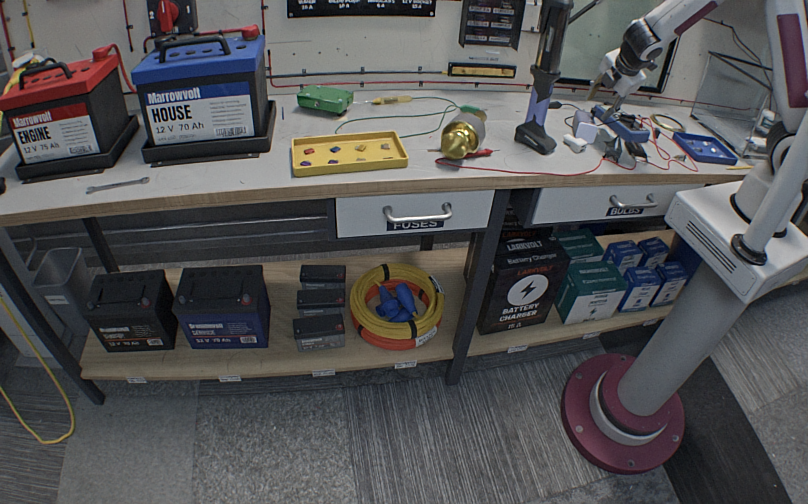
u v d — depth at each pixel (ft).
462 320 3.980
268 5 3.070
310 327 4.099
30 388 3.824
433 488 3.772
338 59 3.504
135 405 4.024
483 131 2.934
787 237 2.450
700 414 4.391
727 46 3.982
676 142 3.556
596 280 4.520
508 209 4.653
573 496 3.705
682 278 4.729
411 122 3.303
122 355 3.869
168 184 2.492
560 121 3.586
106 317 3.519
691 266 5.046
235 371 3.953
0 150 3.965
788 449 3.845
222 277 4.023
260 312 3.973
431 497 3.698
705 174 3.190
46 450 3.316
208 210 5.364
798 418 4.179
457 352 4.266
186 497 3.368
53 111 2.259
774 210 2.006
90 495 3.106
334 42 3.398
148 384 4.260
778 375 4.770
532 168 2.915
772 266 2.183
